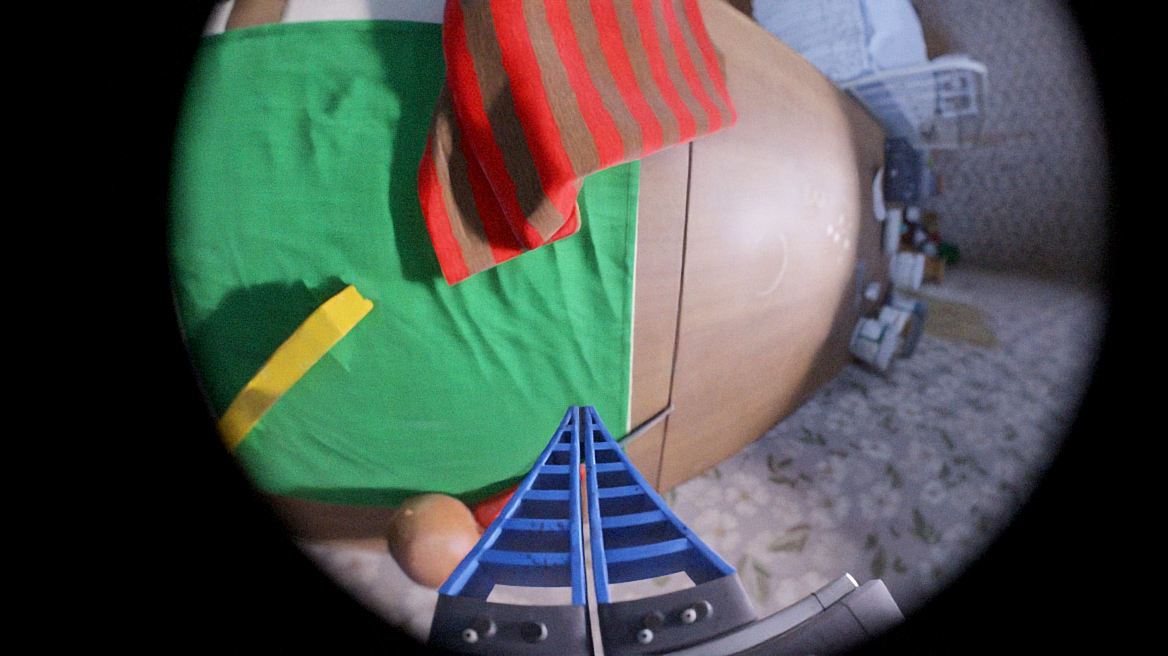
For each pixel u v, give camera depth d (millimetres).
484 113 120
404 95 113
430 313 129
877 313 529
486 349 146
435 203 120
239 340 56
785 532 188
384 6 98
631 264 192
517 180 129
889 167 485
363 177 106
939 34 1878
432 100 122
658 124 163
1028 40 950
